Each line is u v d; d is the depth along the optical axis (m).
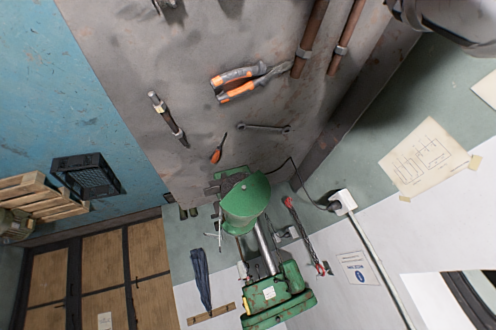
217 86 0.360
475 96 0.272
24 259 2.421
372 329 0.663
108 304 2.331
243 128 0.518
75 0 0.190
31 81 0.864
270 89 0.437
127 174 1.890
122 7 0.217
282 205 1.355
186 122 0.439
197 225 2.705
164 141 0.468
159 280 2.581
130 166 1.799
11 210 1.448
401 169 0.458
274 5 0.278
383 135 0.490
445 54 0.299
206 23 0.272
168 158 0.532
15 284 2.197
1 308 1.953
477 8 0.119
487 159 0.275
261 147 0.655
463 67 0.278
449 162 0.341
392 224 0.517
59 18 0.706
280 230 1.522
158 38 0.268
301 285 1.088
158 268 2.668
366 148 0.557
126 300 2.382
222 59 0.334
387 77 0.407
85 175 1.660
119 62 0.276
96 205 2.191
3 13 0.616
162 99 0.363
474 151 0.292
